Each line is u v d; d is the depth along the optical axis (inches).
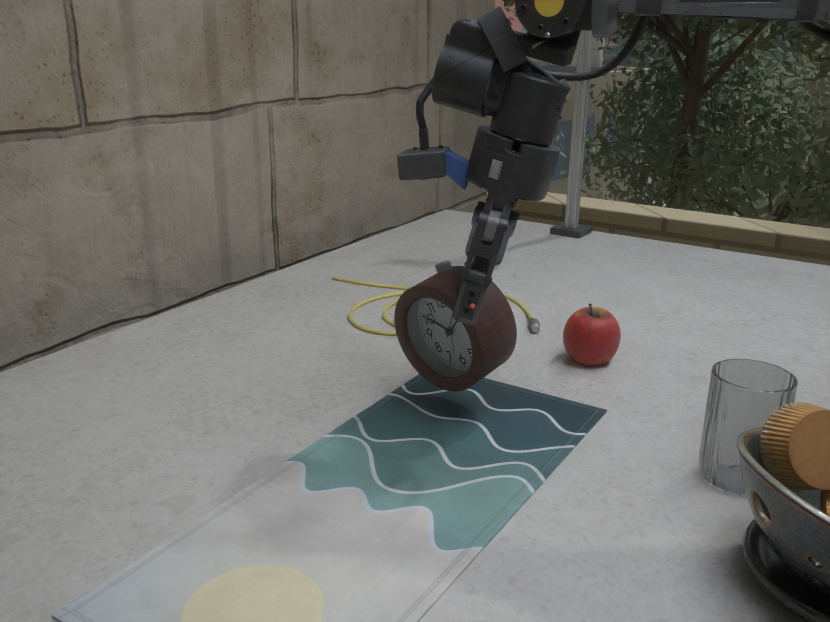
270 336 39.36
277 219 54.69
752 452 22.98
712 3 24.00
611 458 28.75
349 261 51.57
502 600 21.68
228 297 44.74
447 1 67.04
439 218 62.87
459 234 58.28
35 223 39.83
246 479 27.20
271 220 54.21
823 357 37.60
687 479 27.48
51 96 39.22
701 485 27.14
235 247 51.84
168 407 32.13
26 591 21.82
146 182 44.97
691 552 23.72
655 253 54.07
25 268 39.85
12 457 28.39
